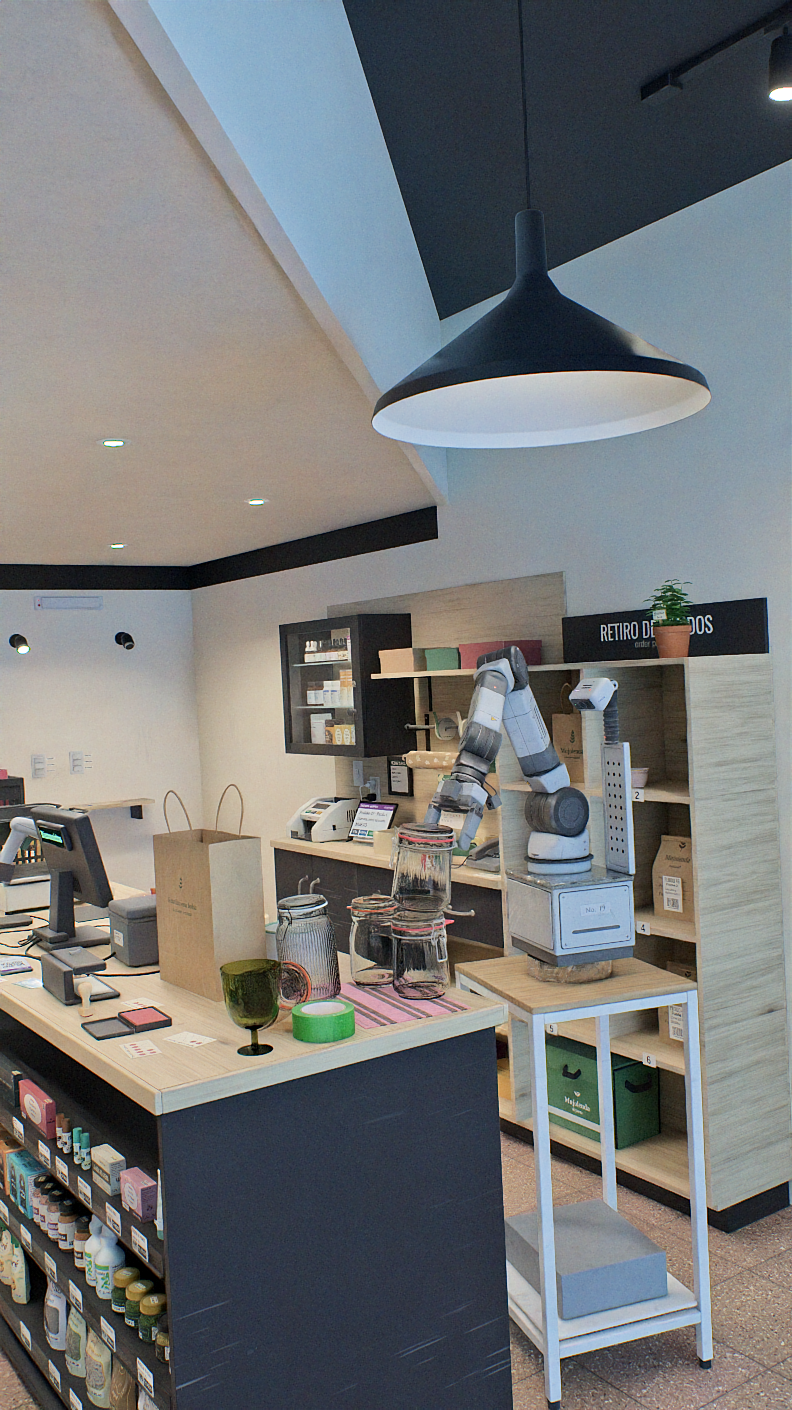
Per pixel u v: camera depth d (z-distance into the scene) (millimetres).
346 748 4806
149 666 6426
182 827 6528
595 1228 2826
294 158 1817
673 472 3664
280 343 2331
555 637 4125
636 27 2545
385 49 2585
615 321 3830
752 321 3392
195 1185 1919
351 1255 2086
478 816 2330
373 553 5054
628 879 2687
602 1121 3046
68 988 2404
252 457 3492
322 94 2101
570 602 4073
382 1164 2124
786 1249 3186
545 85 2779
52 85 1299
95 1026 2246
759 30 2540
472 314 4424
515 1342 2808
